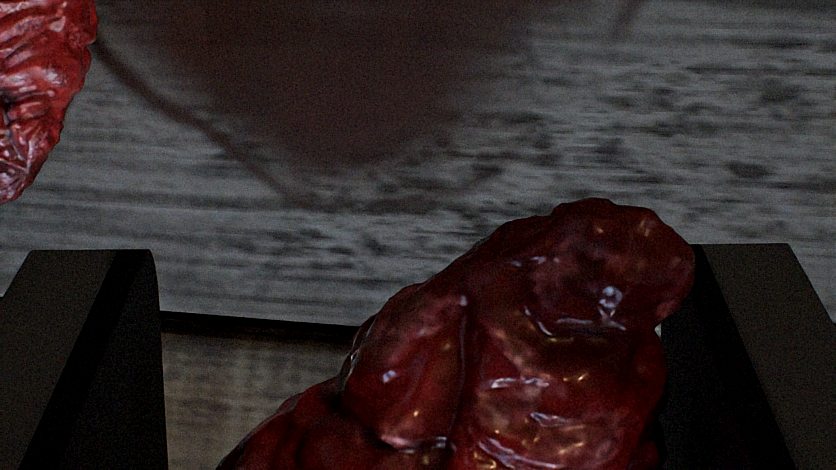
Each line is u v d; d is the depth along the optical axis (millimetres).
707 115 310
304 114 340
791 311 103
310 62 337
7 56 329
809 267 308
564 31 317
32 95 333
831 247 306
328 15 334
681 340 110
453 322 100
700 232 315
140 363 111
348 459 101
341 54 334
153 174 358
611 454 99
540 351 99
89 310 104
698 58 308
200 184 354
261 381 358
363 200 340
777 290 106
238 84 344
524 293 99
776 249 113
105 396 98
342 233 343
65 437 88
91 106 360
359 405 101
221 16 343
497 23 322
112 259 112
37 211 371
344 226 343
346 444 102
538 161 324
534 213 327
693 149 312
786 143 305
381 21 330
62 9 331
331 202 343
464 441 99
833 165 303
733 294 105
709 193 313
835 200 304
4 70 328
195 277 359
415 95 330
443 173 332
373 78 333
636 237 98
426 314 100
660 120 313
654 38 311
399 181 336
